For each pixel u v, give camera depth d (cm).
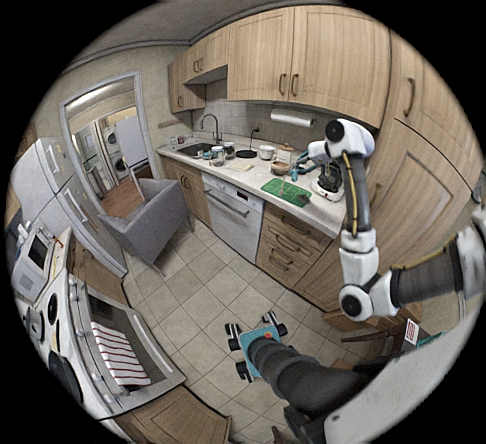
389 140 20.9
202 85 97.8
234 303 111.6
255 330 65.8
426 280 7.3
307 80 38.4
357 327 71.3
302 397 7.4
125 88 112.3
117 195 228.0
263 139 110.8
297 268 88.1
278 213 72.8
